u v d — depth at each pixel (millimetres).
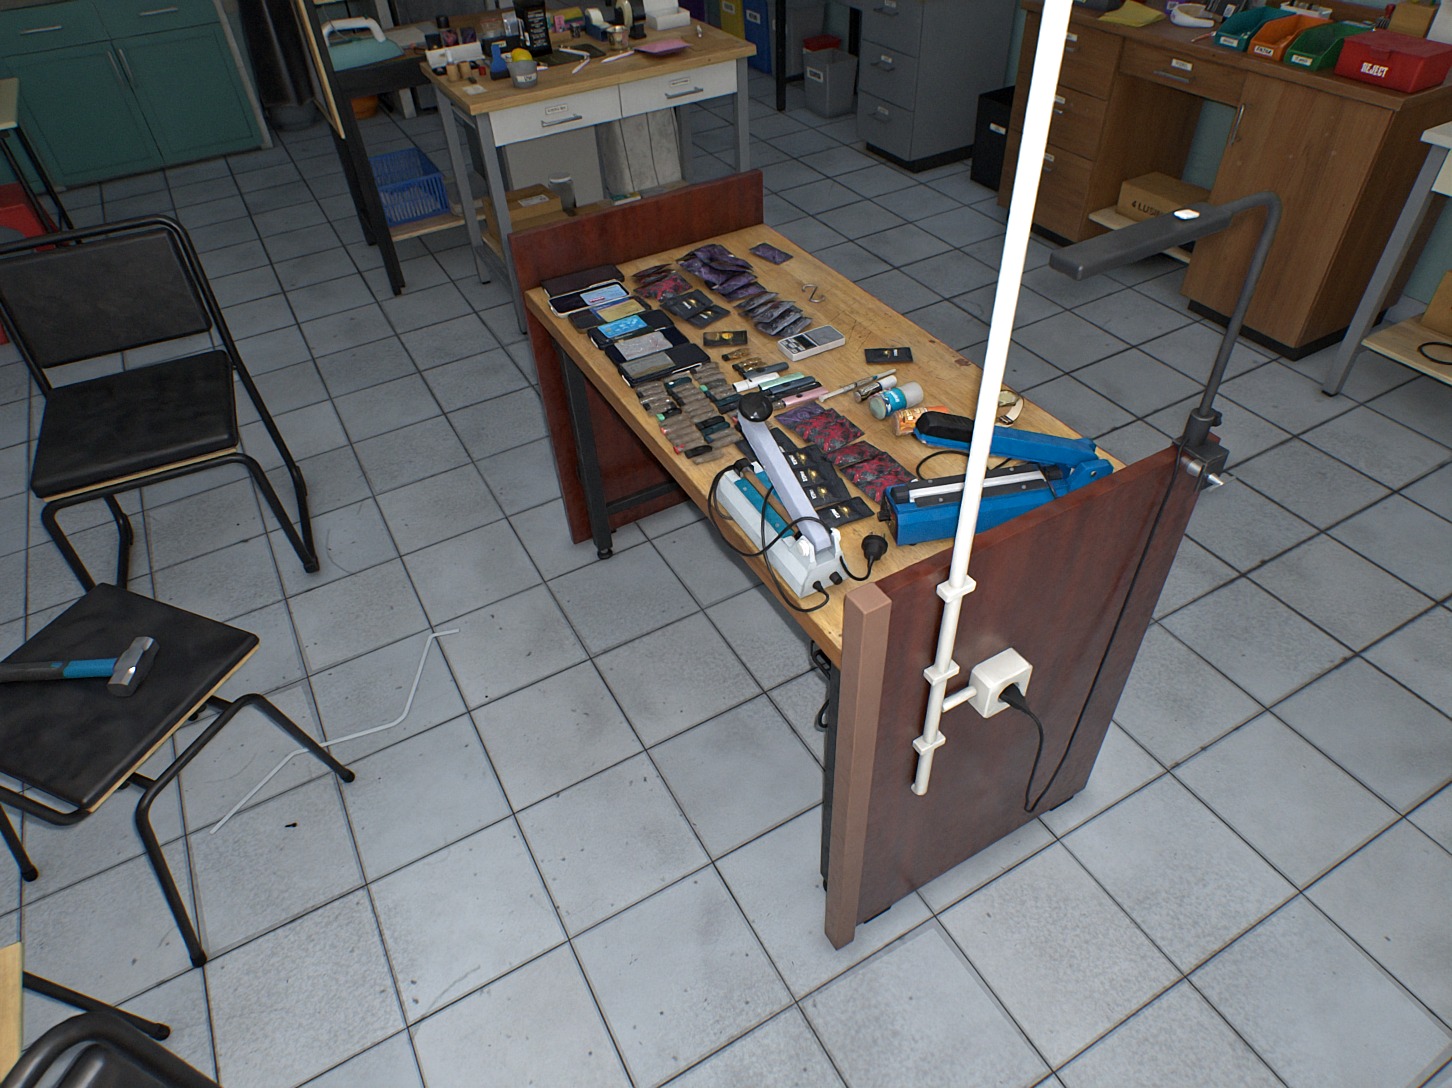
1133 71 3059
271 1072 1550
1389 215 2718
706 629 2241
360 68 3124
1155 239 941
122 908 1779
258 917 1753
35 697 1581
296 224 4175
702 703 2076
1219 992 1572
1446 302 2649
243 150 4922
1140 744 1943
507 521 2575
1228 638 2143
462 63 2938
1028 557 1203
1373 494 2487
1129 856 1760
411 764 1992
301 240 4043
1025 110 3490
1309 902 1679
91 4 4253
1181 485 1299
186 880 1816
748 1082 1504
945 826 1605
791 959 1647
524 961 1667
